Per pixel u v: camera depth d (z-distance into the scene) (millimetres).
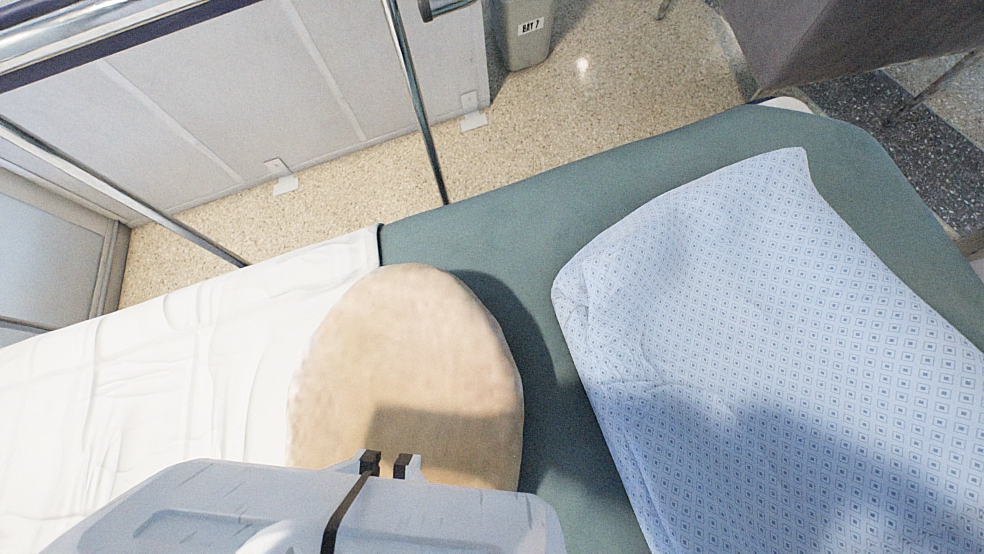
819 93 1240
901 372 266
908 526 242
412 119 1373
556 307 361
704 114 1274
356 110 1268
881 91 1211
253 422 373
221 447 369
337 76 1139
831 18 754
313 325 401
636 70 1378
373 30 1048
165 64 974
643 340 318
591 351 310
